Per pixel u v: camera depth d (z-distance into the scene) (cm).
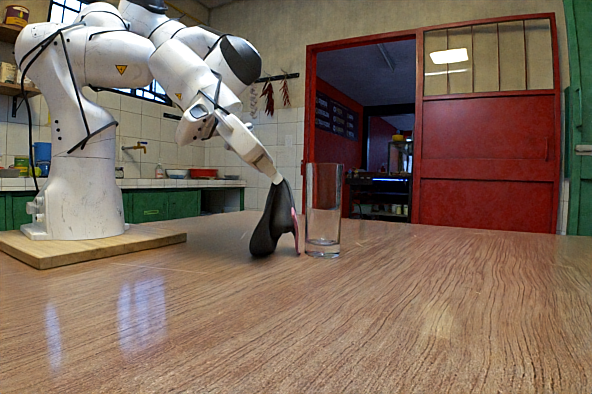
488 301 33.4
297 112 282.1
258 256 52.0
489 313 30.2
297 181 284.0
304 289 36.9
